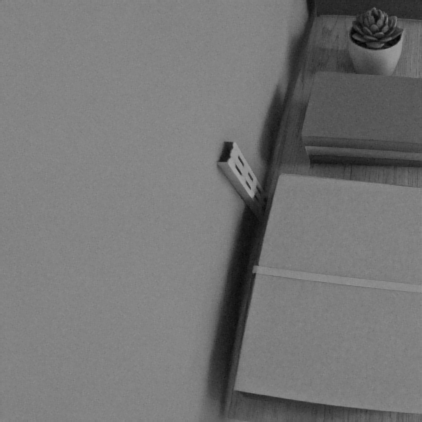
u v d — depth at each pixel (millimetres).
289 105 521
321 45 535
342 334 307
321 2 541
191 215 262
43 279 138
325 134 382
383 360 298
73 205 149
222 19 274
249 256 403
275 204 360
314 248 340
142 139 194
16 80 124
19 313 130
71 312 152
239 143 346
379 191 367
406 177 433
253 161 393
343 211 357
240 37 315
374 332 308
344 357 299
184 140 242
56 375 147
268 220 352
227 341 345
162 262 225
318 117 392
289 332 307
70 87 143
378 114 395
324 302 319
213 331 311
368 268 333
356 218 354
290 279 327
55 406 149
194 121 253
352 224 351
